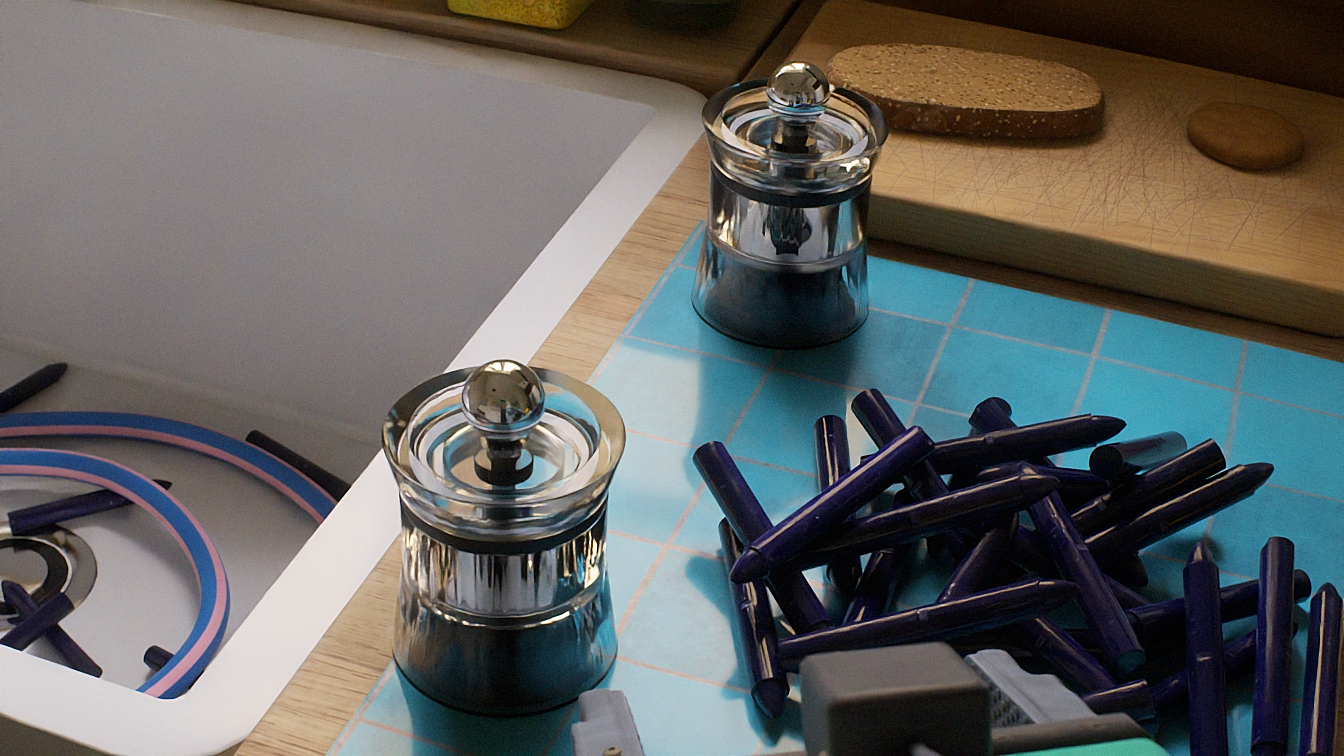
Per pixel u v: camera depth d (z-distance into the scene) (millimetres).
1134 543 639
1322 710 586
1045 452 668
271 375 1113
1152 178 841
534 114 970
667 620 630
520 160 986
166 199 1075
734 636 625
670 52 970
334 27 1004
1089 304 796
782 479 692
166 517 1010
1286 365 764
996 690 496
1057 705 472
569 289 808
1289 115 900
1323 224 816
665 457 700
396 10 1001
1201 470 647
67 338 1154
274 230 1060
